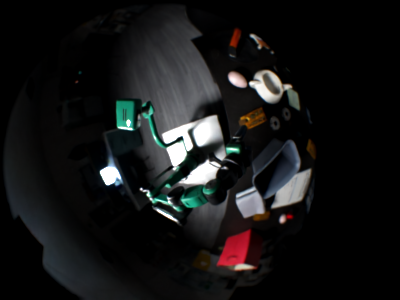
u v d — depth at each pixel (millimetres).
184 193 189
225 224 459
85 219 2219
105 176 1579
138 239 3372
